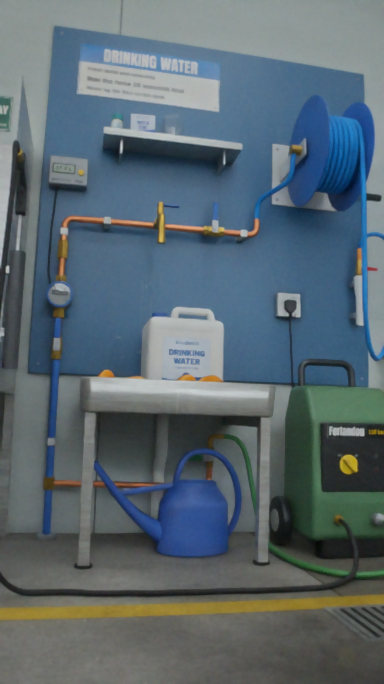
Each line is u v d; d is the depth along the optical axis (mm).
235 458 1997
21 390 1879
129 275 1980
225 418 1958
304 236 2131
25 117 1667
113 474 1907
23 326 1904
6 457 1798
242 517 1977
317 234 2143
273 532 1818
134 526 1901
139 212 2013
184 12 2159
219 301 2035
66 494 1869
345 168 1866
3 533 1769
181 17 2154
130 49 2079
